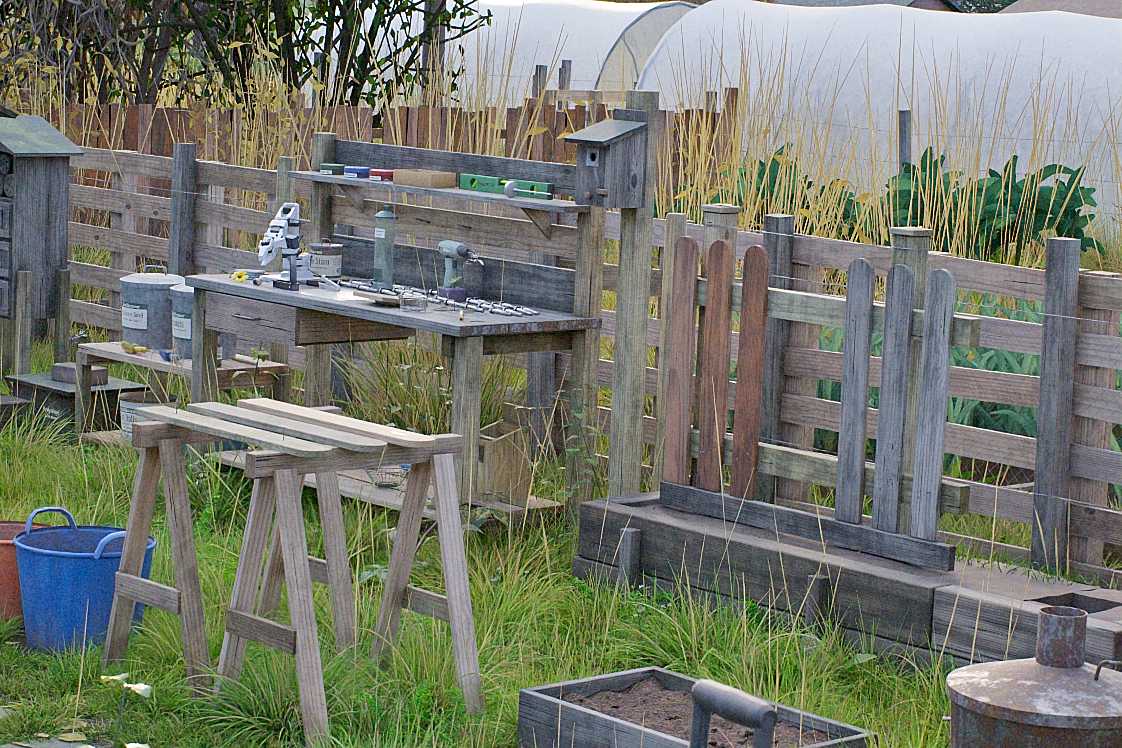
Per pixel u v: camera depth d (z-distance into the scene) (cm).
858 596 737.5
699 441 816.3
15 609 768.9
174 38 2212.3
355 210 970.5
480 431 897.5
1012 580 740.9
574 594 805.7
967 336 739.8
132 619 713.3
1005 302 1535.8
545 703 640.2
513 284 908.9
